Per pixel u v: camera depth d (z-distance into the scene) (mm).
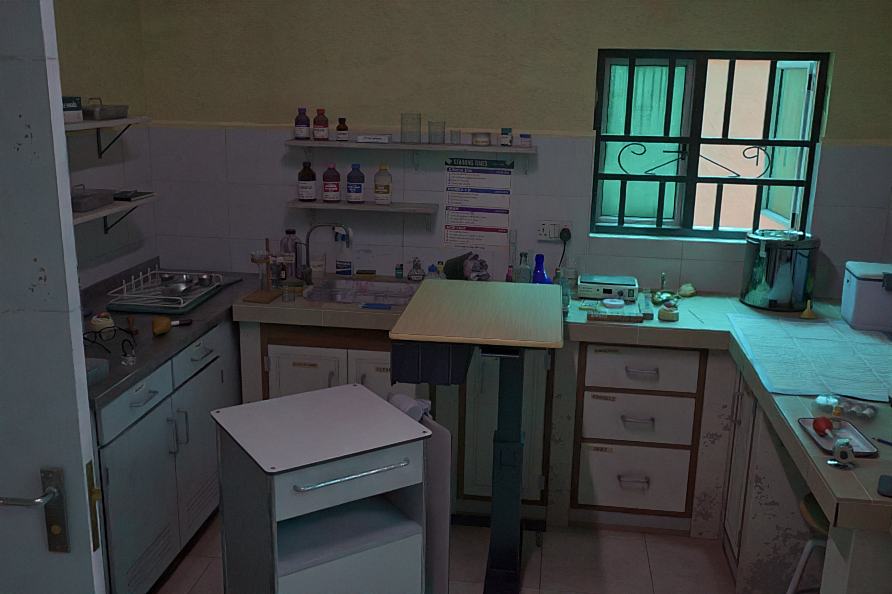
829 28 3424
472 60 3639
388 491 2430
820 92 3545
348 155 3800
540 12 3556
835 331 3141
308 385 3493
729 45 3488
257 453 2080
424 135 3733
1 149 1426
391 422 2280
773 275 3398
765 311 3424
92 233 3471
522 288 3071
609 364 3301
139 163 3827
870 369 2737
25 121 1411
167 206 3972
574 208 3722
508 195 3745
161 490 2900
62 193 1451
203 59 3793
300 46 3723
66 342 1502
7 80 1397
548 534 3435
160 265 4049
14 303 1492
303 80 3757
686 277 3729
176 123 3866
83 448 1557
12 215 1453
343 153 3800
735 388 3250
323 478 2087
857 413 2339
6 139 1421
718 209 3718
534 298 2937
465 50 3632
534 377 3351
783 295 3402
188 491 3120
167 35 3788
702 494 3379
